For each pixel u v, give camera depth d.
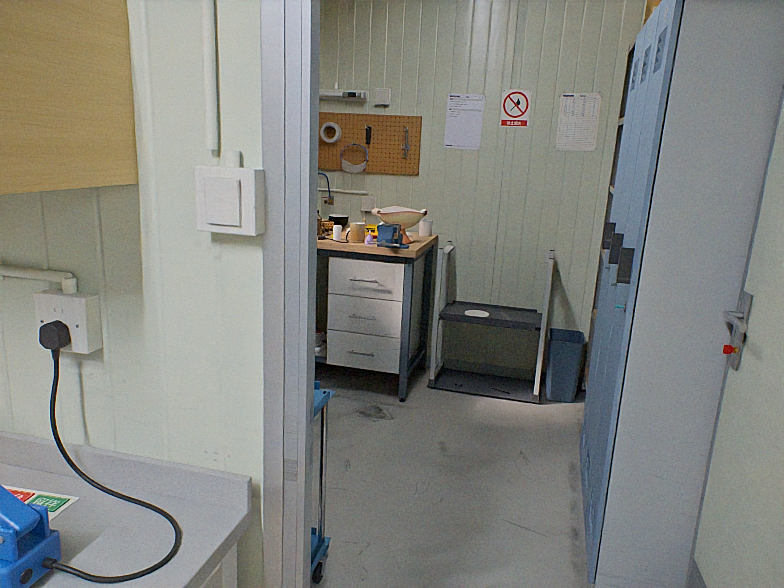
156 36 0.810
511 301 3.671
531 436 3.044
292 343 0.863
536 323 3.383
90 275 0.923
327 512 2.350
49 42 0.698
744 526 1.457
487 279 3.677
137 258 0.896
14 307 0.973
